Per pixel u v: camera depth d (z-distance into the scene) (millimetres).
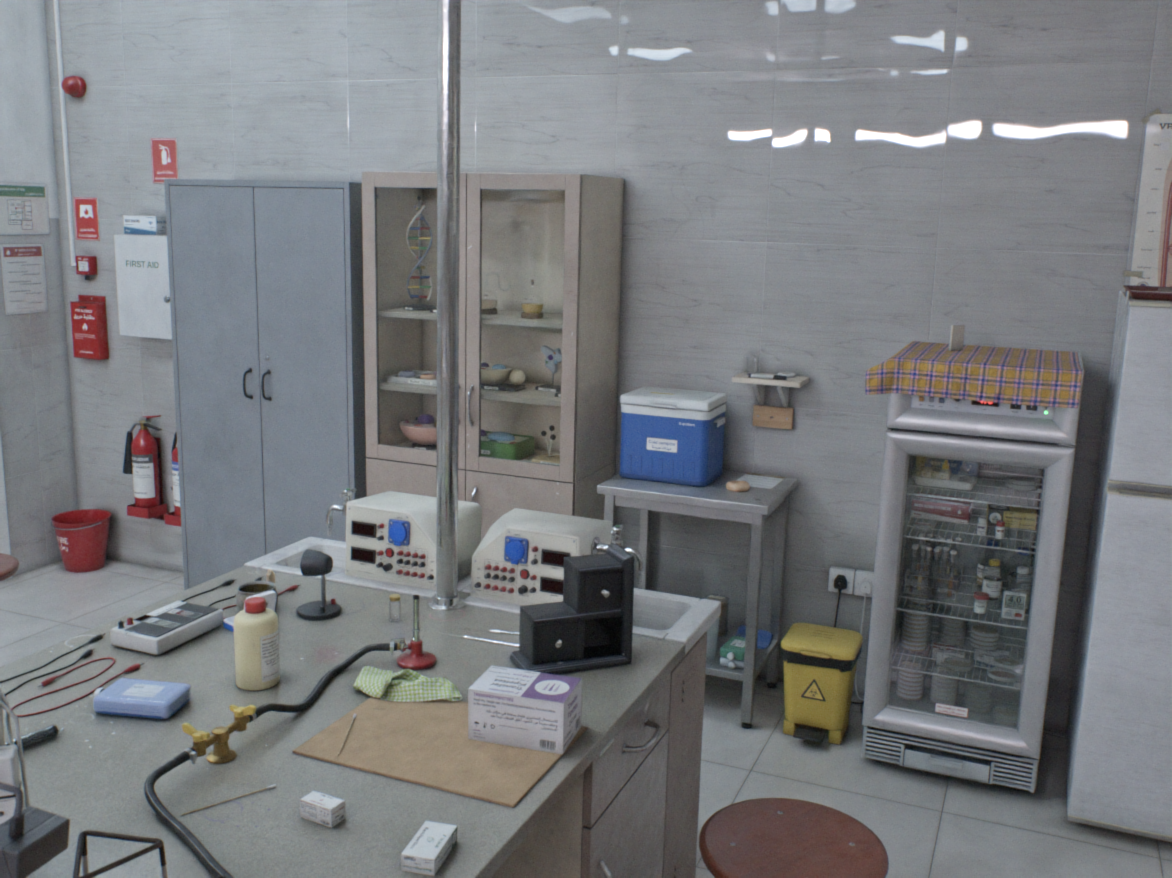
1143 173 3554
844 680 3757
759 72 3959
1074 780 3256
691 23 4021
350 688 2158
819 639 3808
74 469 5573
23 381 5243
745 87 3987
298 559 2993
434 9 4397
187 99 4927
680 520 4377
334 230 4258
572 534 2561
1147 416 3012
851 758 3725
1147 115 3523
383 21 4492
